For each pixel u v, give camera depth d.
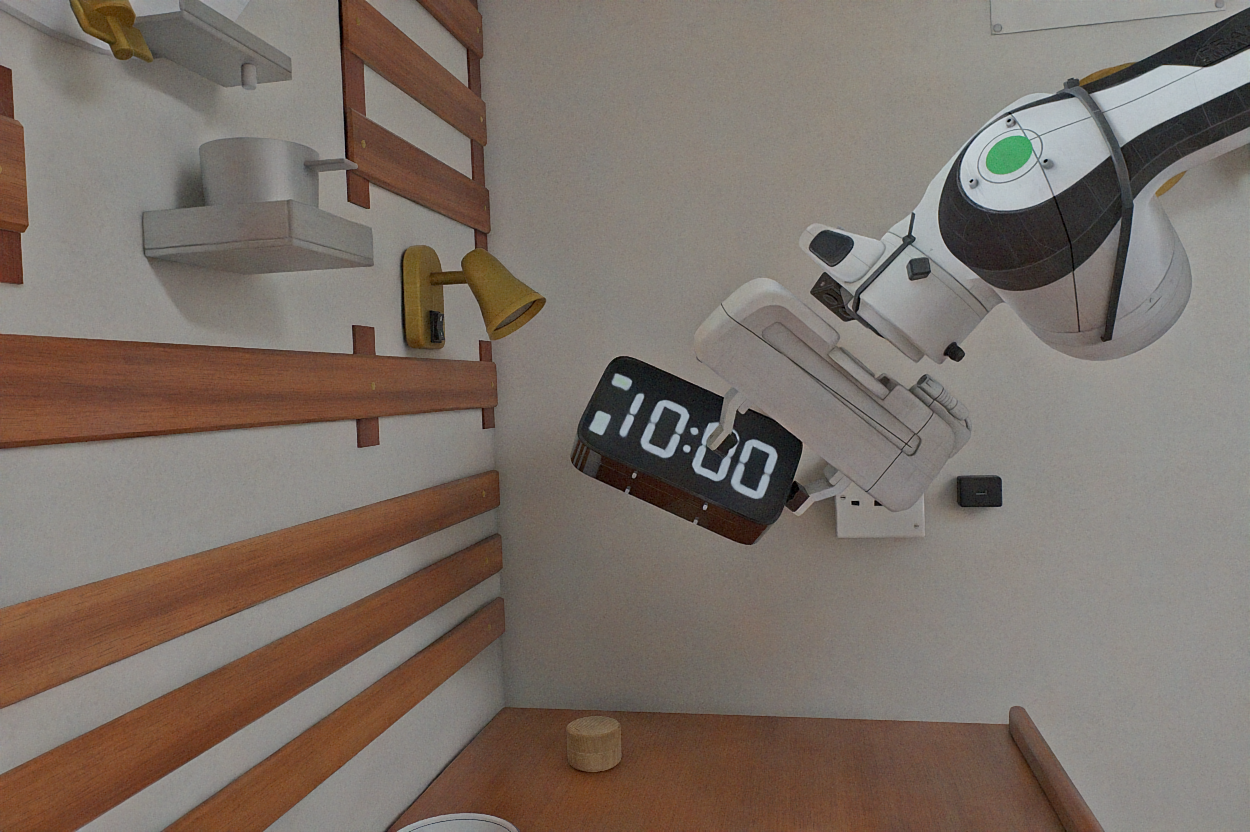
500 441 1.028
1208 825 0.898
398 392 0.778
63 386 0.429
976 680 0.936
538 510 1.022
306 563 0.622
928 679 0.946
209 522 0.541
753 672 0.981
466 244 0.965
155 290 0.502
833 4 0.942
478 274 0.798
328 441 0.677
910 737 0.885
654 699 1.003
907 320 0.598
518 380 1.022
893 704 0.953
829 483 0.675
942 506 0.937
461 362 0.921
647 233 0.988
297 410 0.624
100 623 0.442
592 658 1.016
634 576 1.003
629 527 1.002
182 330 0.523
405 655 0.792
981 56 0.916
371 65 0.755
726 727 0.928
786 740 0.889
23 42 0.422
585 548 1.013
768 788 0.785
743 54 0.961
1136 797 0.910
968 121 0.920
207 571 0.521
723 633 0.986
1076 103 0.470
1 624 0.388
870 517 0.918
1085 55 0.897
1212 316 0.882
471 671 0.941
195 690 0.508
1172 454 0.893
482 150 1.013
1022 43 0.908
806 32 0.948
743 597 0.980
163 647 0.500
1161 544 0.898
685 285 0.982
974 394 0.927
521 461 1.024
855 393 0.641
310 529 0.629
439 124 0.903
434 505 0.835
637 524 1.001
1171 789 0.903
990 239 0.479
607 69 0.990
